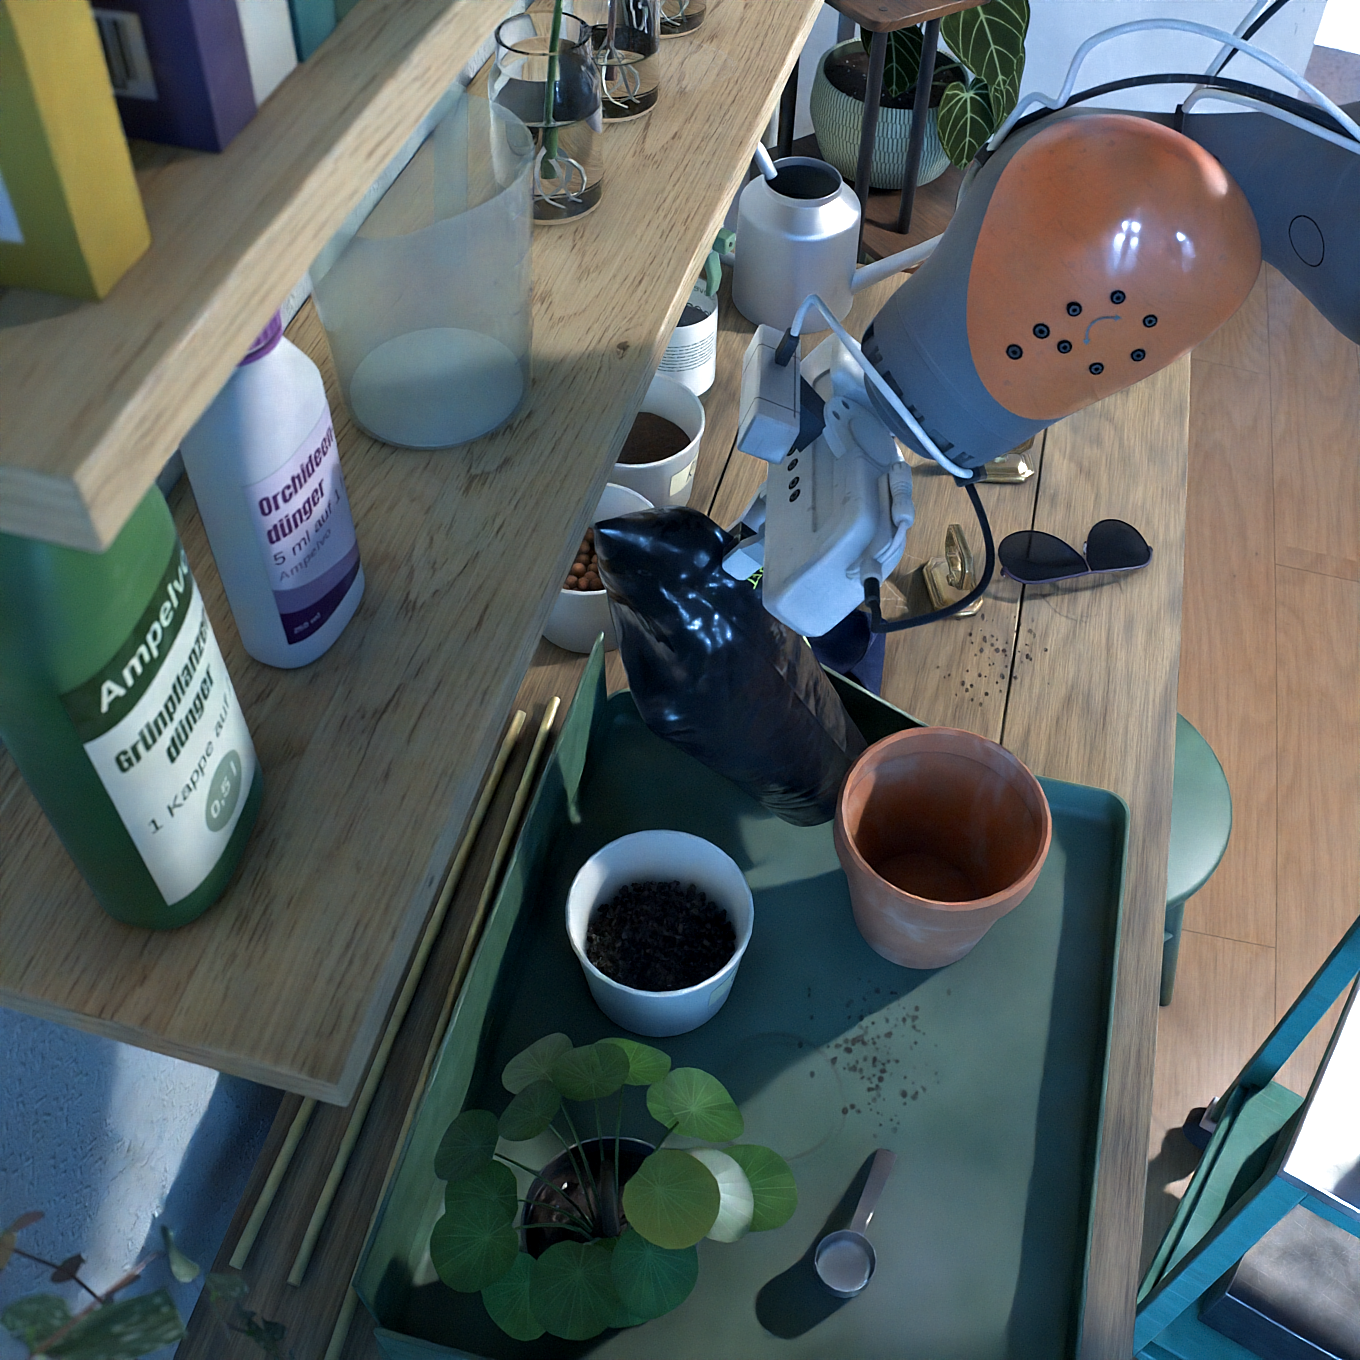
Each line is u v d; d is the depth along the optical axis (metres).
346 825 0.568
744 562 0.827
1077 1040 0.969
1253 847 2.114
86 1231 0.719
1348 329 0.728
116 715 0.441
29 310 0.307
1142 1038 0.978
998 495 1.316
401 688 0.615
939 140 1.740
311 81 0.378
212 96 0.341
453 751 0.597
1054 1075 0.950
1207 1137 1.769
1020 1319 0.842
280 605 0.582
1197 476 2.637
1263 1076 1.613
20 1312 0.301
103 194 0.301
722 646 0.857
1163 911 1.046
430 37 0.399
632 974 0.923
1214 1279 1.238
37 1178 0.662
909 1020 0.969
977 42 1.691
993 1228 0.878
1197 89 0.737
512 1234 0.684
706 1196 0.677
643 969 0.952
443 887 1.006
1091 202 0.647
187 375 0.309
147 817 0.477
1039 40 2.785
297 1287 0.817
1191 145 0.655
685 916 0.961
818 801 0.999
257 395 0.518
